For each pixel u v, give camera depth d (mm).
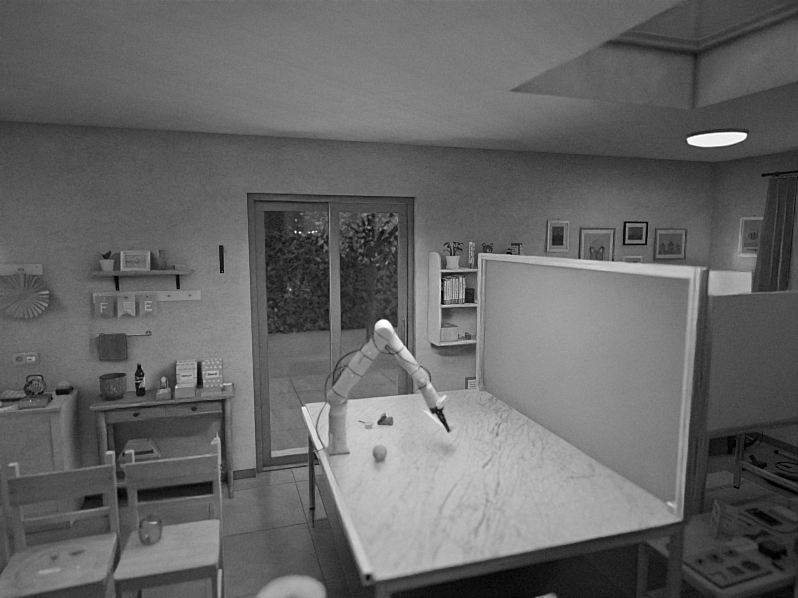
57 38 1930
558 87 2711
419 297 4337
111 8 1674
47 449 3259
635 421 2375
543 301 3058
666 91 2923
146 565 2246
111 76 2390
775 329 2791
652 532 2065
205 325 3839
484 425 3135
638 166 4864
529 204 4555
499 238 4503
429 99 2787
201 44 1989
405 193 4196
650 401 2284
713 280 4764
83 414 3657
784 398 2875
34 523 2388
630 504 2214
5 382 3488
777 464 4313
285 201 4030
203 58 2146
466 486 2371
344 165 4019
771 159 4620
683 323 2099
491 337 3708
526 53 2083
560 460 2647
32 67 2263
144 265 3560
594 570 2574
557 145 4200
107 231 3571
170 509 3595
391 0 1615
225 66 2247
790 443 4557
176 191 3675
